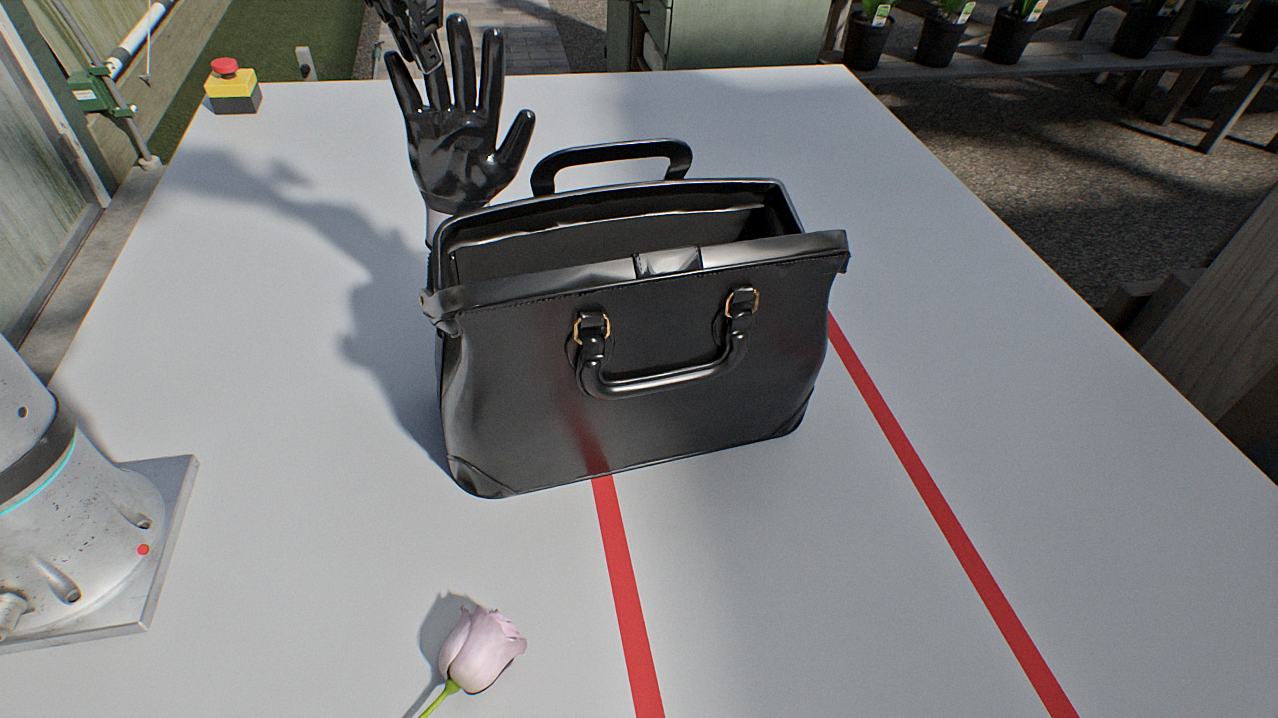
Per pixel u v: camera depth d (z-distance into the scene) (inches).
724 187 27.84
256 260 37.09
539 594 24.35
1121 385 33.20
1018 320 36.34
